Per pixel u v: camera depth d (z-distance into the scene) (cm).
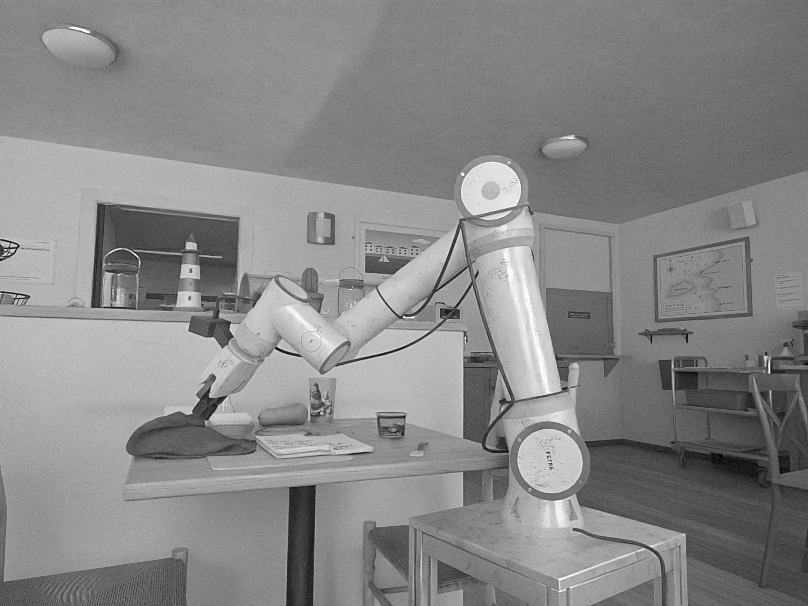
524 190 84.7
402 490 176.5
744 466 467.8
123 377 146.3
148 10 240.3
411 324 181.2
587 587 78.5
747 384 469.7
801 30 249.8
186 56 277.0
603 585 80.7
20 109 339.3
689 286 524.5
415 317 501.1
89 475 141.4
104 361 144.7
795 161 413.9
